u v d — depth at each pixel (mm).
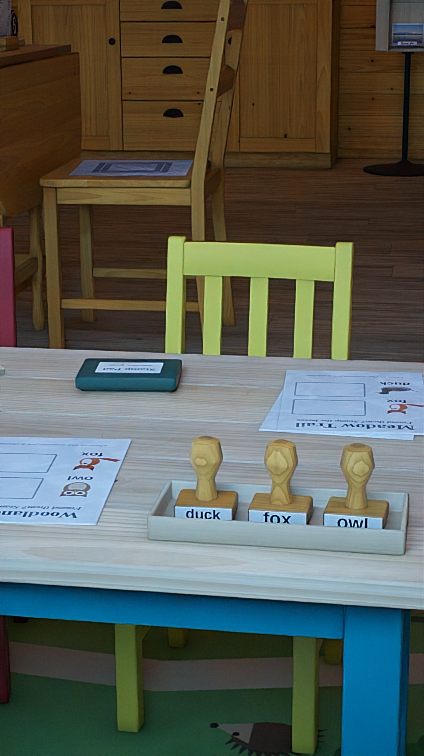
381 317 3870
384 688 1073
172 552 1052
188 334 3706
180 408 1403
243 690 1849
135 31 6770
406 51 6500
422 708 1799
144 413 1388
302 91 6721
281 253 1810
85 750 1709
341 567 1023
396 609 1052
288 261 1808
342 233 5130
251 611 1082
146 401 1427
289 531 1052
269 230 5204
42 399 1437
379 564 1027
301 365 1553
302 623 1078
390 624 1056
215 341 1849
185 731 1750
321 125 6743
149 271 3786
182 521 1065
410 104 7115
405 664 1574
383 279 4351
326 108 6716
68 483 1193
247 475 1214
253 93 6764
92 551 1055
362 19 7037
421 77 7068
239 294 4165
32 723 1772
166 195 3335
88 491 1174
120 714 1743
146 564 1031
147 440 1307
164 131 6885
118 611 1103
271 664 1918
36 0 6810
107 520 1115
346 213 5558
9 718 1784
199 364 1560
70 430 1338
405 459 1250
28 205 3470
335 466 1235
